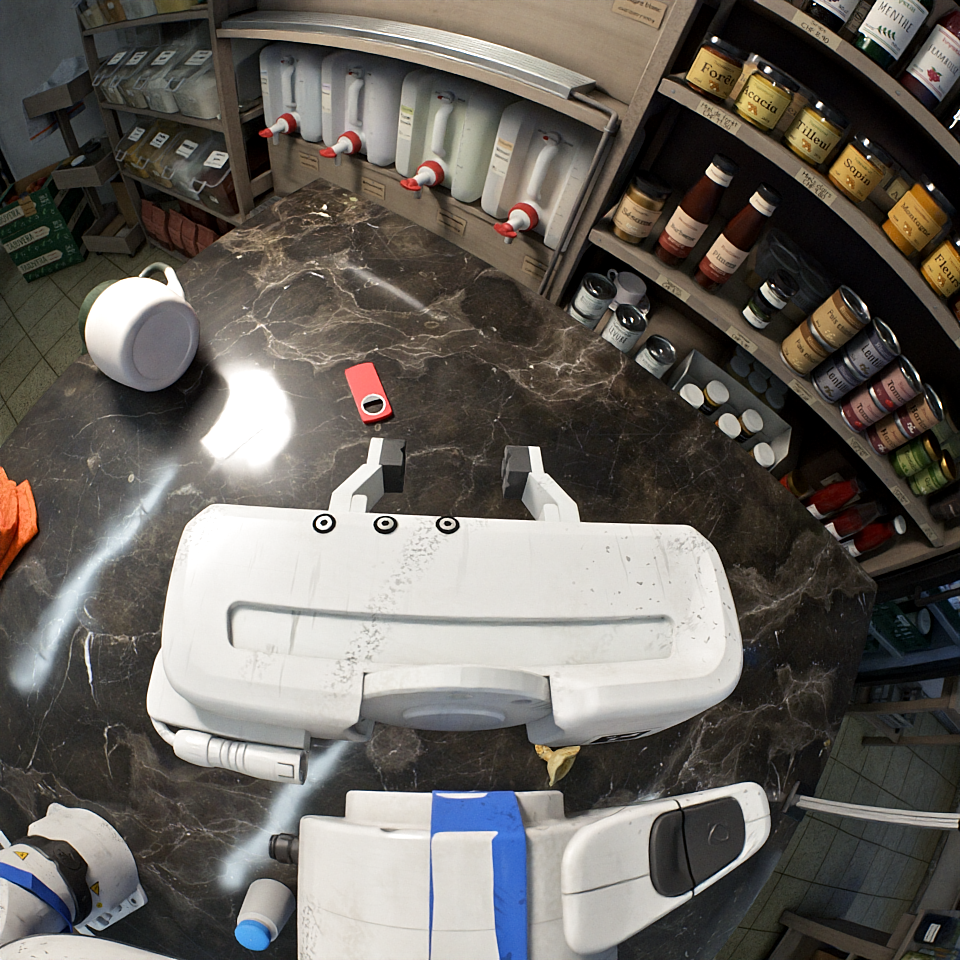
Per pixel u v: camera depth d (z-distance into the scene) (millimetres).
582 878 71
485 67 513
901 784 1404
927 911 486
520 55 533
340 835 78
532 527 158
